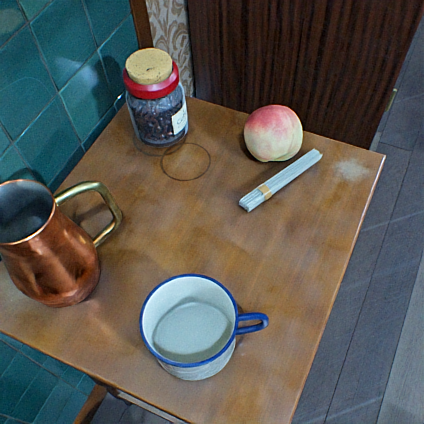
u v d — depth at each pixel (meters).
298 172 0.614
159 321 0.515
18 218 0.491
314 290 0.542
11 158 0.572
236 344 0.511
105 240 0.585
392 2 0.681
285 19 0.779
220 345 0.505
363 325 1.287
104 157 0.656
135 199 0.617
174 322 0.521
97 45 0.650
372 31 0.731
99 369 0.501
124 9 0.678
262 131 0.579
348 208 0.600
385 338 1.266
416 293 1.332
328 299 0.536
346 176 0.627
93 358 0.507
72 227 0.481
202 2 0.820
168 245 0.579
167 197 0.617
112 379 0.495
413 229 1.443
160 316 0.510
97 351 0.511
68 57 0.602
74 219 0.603
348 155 0.646
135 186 0.628
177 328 0.517
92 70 0.660
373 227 1.451
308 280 0.549
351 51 0.776
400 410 1.169
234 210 0.603
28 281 0.471
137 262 0.568
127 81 0.579
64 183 0.634
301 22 0.771
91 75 0.662
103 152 0.661
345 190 0.615
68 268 0.477
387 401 1.181
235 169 0.639
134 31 0.723
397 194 1.513
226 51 0.889
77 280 0.495
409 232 1.437
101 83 0.692
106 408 1.192
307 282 0.547
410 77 1.797
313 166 0.637
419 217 1.465
